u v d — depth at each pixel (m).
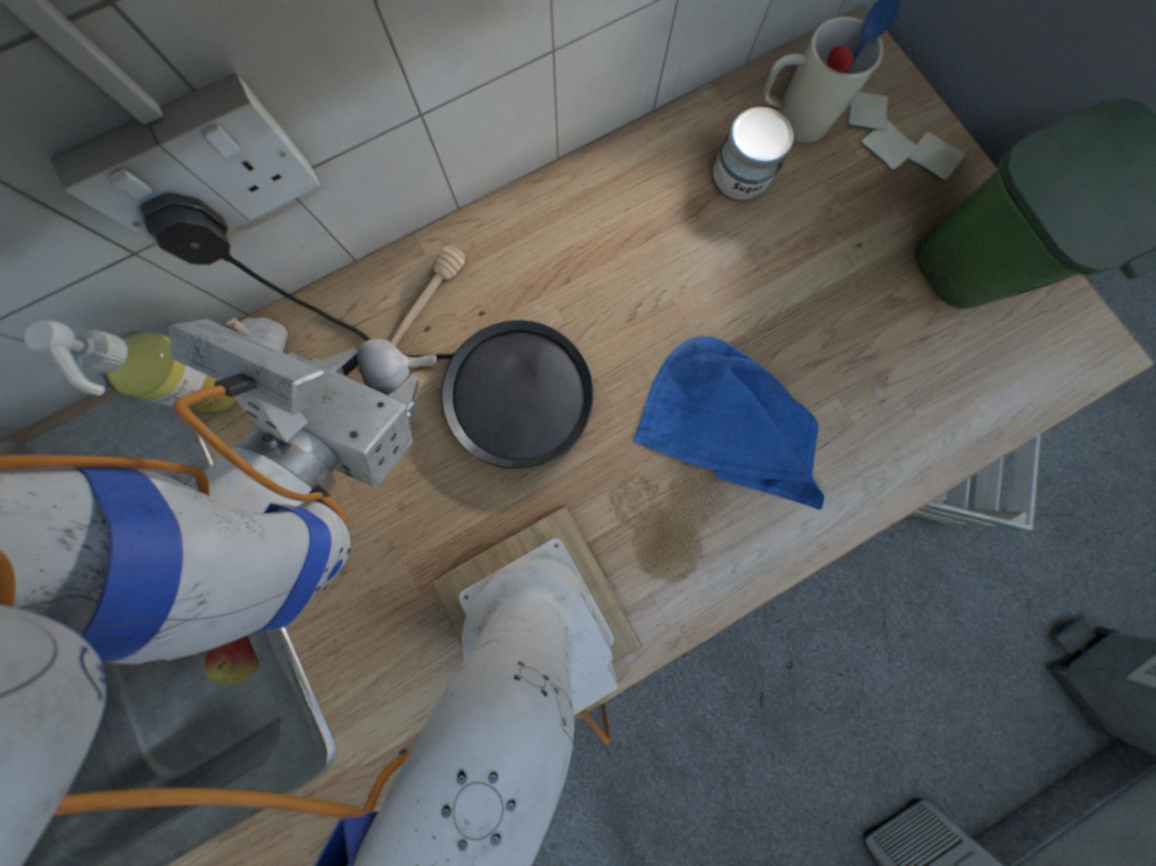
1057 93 0.504
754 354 0.517
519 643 0.266
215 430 0.505
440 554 0.482
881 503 0.489
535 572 0.394
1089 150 0.390
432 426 0.505
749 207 0.546
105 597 0.169
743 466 0.491
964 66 0.566
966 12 0.539
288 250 0.470
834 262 0.535
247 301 0.504
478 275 0.534
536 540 0.471
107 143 0.300
